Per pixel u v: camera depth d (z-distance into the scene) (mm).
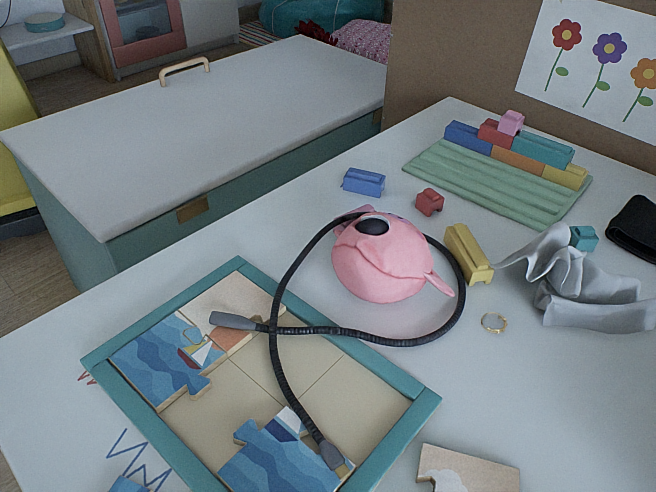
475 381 401
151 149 889
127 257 766
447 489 328
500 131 623
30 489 330
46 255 1339
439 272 495
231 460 336
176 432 359
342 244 427
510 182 603
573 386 398
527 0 665
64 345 420
